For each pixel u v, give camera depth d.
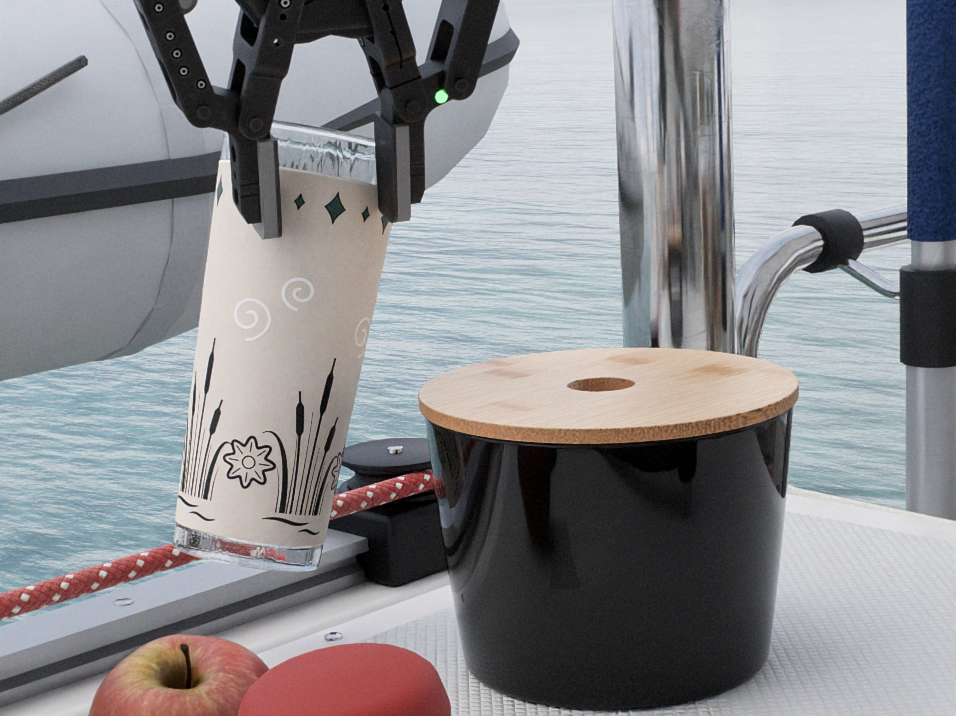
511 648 0.660
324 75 2.059
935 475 0.968
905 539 0.835
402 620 0.763
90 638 0.747
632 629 0.641
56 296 1.778
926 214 0.943
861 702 0.650
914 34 0.930
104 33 1.824
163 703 0.536
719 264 0.944
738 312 1.113
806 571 0.797
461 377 0.712
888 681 0.668
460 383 0.701
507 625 0.658
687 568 0.639
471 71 0.664
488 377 0.709
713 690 0.659
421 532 0.855
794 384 0.672
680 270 0.938
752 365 0.708
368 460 0.867
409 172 0.672
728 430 0.633
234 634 0.797
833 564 0.805
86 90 1.772
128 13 1.862
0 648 0.727
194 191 1.838
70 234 1.755
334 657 0.364
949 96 0.931
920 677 0.671
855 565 0.802
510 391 0.683
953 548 0.819
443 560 0.868
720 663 0.658
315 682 0.353
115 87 1.796
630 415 0.636
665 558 0.635
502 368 0.725
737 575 0.651
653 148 0.929
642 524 0.630
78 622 0.754
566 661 0.649
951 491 0.971
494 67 2.501
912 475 0.975
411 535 0.850
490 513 0.647
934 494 0.970
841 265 1.170
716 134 0.931
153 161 1.806
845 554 0.818
